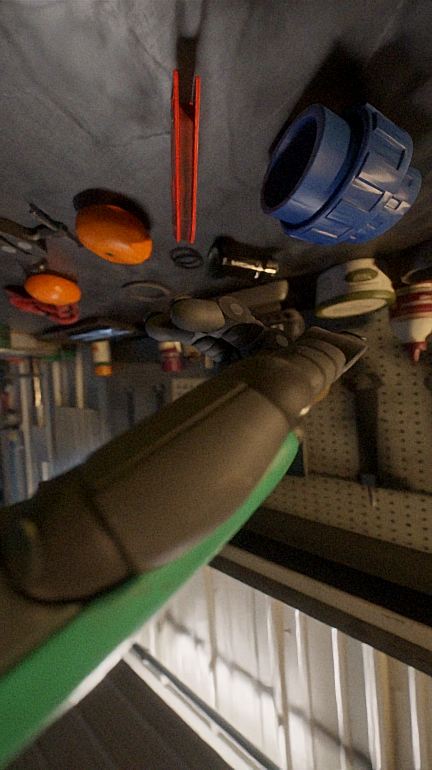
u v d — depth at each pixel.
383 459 0.456
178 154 0.120
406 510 0.440
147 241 0.218
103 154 0.155
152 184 0.181
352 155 0.124
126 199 0.195
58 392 1.264
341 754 0.572
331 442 0.505
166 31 0.101
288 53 0.110
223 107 0.131
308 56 0.111
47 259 0.286
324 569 0.368
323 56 0.111
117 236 0.198
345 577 0.352
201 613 0.794
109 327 0.636
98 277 0.343
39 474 1.457
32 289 0.314
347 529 0.495
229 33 0.102
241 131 0.144
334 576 0.354
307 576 0.358
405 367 0.432
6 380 0.800
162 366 0.639
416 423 0.427
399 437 0.441
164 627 0.891
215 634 0.765
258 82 0.120
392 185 0.134
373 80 0.121
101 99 0.125
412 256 0.293
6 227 0.214
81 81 0.117
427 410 0.418
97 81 0.117
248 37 0.104
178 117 0.110
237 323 0.100
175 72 0.099
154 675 0.916
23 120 0.133
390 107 0.134
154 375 0.790
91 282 0.360
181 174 0.128
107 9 0.094
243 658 0.711
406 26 0.102
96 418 1.049
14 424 1.495
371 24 0.101
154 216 0.217
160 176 0.174
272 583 0.378
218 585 0.750
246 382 0.055
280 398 0.053
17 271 0.314
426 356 0.416
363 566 0.403
